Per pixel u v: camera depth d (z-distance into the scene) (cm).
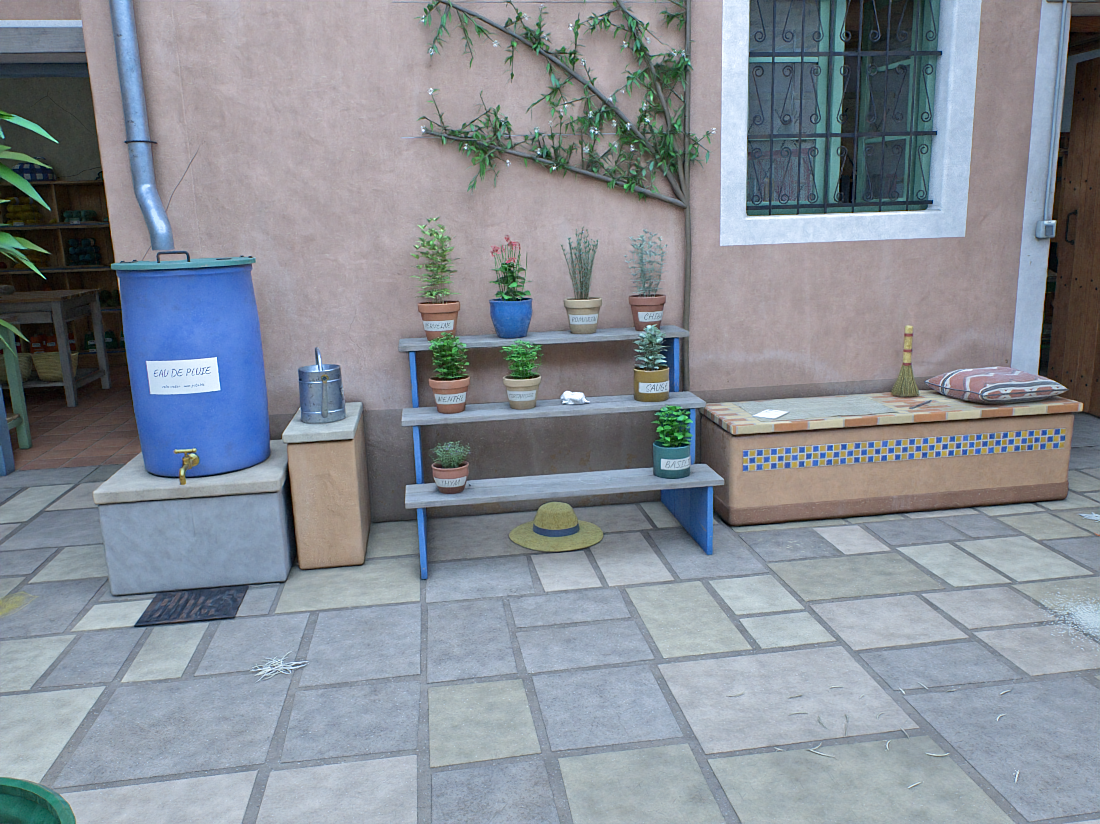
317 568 333.7
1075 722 220.4
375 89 347.0
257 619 293.1
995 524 357.8
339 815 194.6
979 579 305.8
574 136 361.5
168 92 336.5
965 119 383.6
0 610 306.6
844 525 363.3
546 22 350.6
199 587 318.1
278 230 353.0
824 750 212.1
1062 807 189.6
